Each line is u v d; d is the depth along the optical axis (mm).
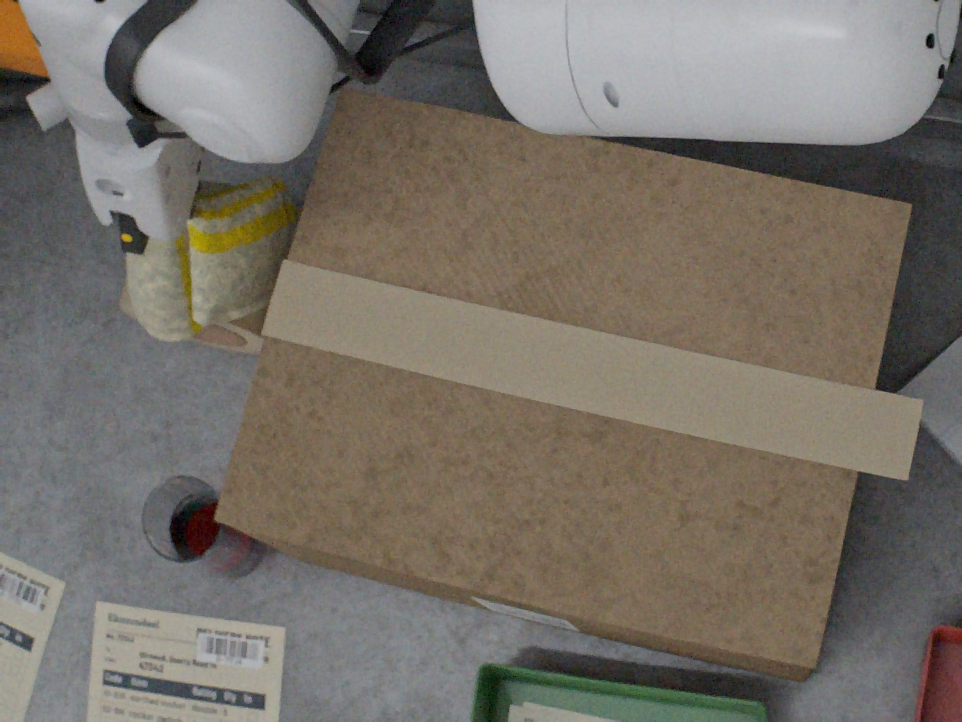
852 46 546
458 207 992
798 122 569
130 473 1134
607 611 914
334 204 993
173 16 642
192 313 1026
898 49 550
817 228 988
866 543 1121
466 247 984
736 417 950
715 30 560
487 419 950
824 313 971
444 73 1236
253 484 936
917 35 554
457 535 927
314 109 668
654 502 934
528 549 925
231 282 964
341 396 954
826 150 1215
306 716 1079
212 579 1109
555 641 1098
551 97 597
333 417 950
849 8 545
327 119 1224
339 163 1002
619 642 1098
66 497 1127
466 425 949
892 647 1097
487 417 950
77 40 646
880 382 1158
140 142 729
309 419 949
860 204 993
